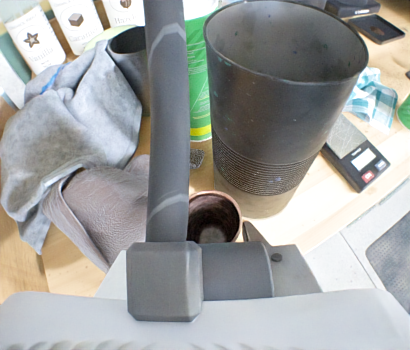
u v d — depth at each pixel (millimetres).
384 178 290
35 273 404
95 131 321
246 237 188
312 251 1103
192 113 286
